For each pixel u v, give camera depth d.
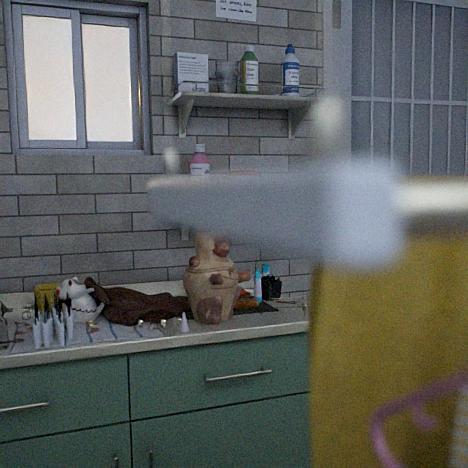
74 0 1.658
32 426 1.227
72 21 1.673
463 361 0.528
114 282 1.740
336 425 0.491
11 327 1.413
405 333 0.504
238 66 1.815
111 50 1.765
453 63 2.145
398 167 2.101
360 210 0.167
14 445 1.217
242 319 1.457
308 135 1.931
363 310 0.492
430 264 0.512
